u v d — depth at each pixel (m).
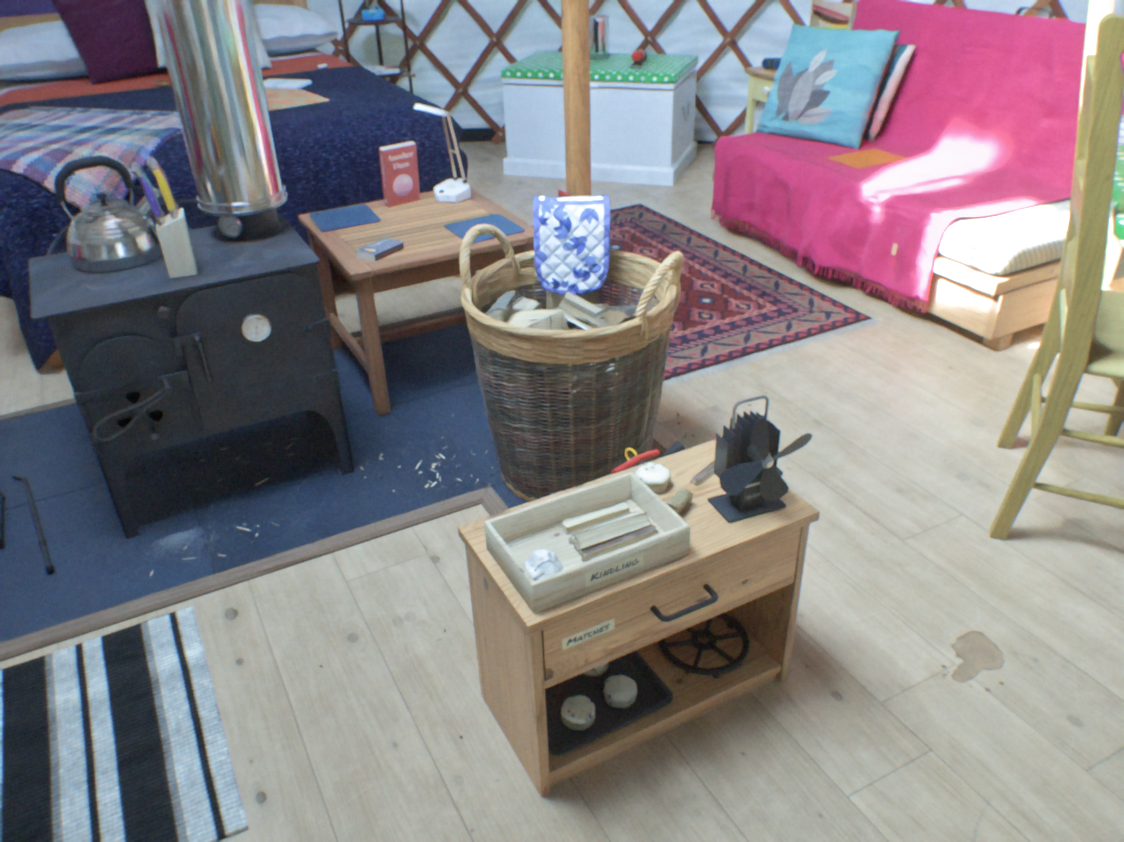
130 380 1.933
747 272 3.377
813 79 3.479
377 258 2.370
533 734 1.429
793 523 1.459
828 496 2.176
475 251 2.437
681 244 3.654
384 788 1.517
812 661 1.728
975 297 2.748
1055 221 2.708
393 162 2.697
